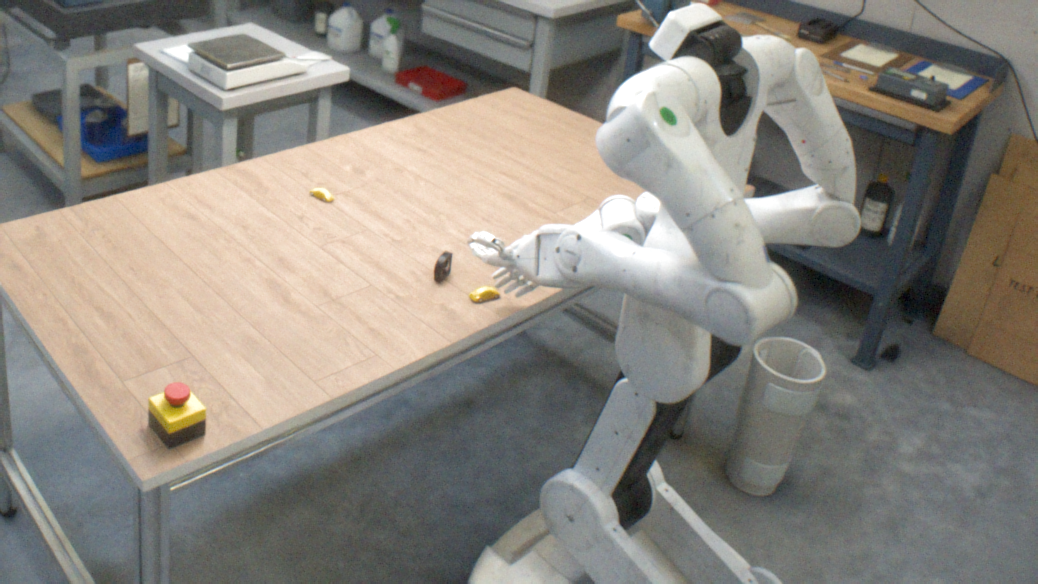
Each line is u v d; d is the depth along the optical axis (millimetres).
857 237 2985
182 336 1658
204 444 1392
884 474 2230
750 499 2195
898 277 2582
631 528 1715
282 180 2261
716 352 1381
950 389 2540
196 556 2083
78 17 3250
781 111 1471
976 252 2734
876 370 2663
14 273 1838
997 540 1962
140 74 3434
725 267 1104
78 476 2324
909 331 2847
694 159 1157
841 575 1926
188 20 6157
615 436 1529
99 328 1673
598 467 1567
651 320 1410
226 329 1681
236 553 2094
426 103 4224
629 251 1305
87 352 1604
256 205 2138
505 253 1552
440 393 2663
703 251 1128
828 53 2937
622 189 2224
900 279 2718
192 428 1392
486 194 2201
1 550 2075
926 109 2462
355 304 1763
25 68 5224
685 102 1262
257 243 1976
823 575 1933
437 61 4773
